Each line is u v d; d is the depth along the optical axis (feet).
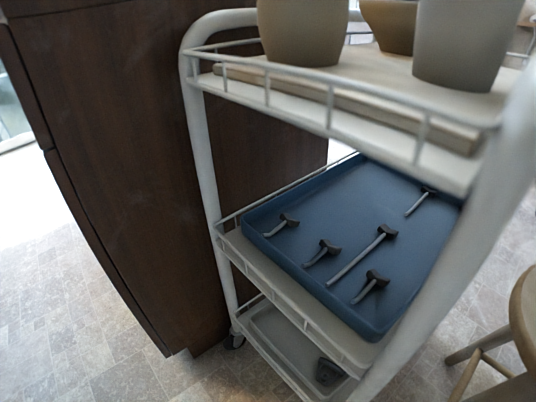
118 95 1.021
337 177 1.918
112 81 0.979
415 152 0.432
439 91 0.679
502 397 1.023
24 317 2.514
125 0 0.858
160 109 1.168
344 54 1.115
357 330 1.020
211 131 1.394
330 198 1.741
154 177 1.302
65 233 3.634
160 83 1.112
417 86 0.708
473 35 0.594
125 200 1.252
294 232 1.513
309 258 1.363
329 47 0.831
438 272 0.494
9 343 2.269
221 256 1.614
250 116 1.508
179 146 1.316
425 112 0.387
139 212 1.330
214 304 2.089
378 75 0.797
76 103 0.925
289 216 1.564
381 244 1.411
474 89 0.683
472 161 0.449
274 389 2.061
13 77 0.748
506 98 0.669
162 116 1.190
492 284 2.684
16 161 5.749
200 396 2.013
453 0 0.578
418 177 0.443
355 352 0.979
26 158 5.836
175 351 2.051
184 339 2.053
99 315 2.607
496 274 2.785
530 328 0.897
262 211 1.572
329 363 1.662
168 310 1.784
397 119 0.542
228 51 1.240
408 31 1.041
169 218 1.467
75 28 0.800
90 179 1.095
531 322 0.915
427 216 1.564
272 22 0.795
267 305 2.039
